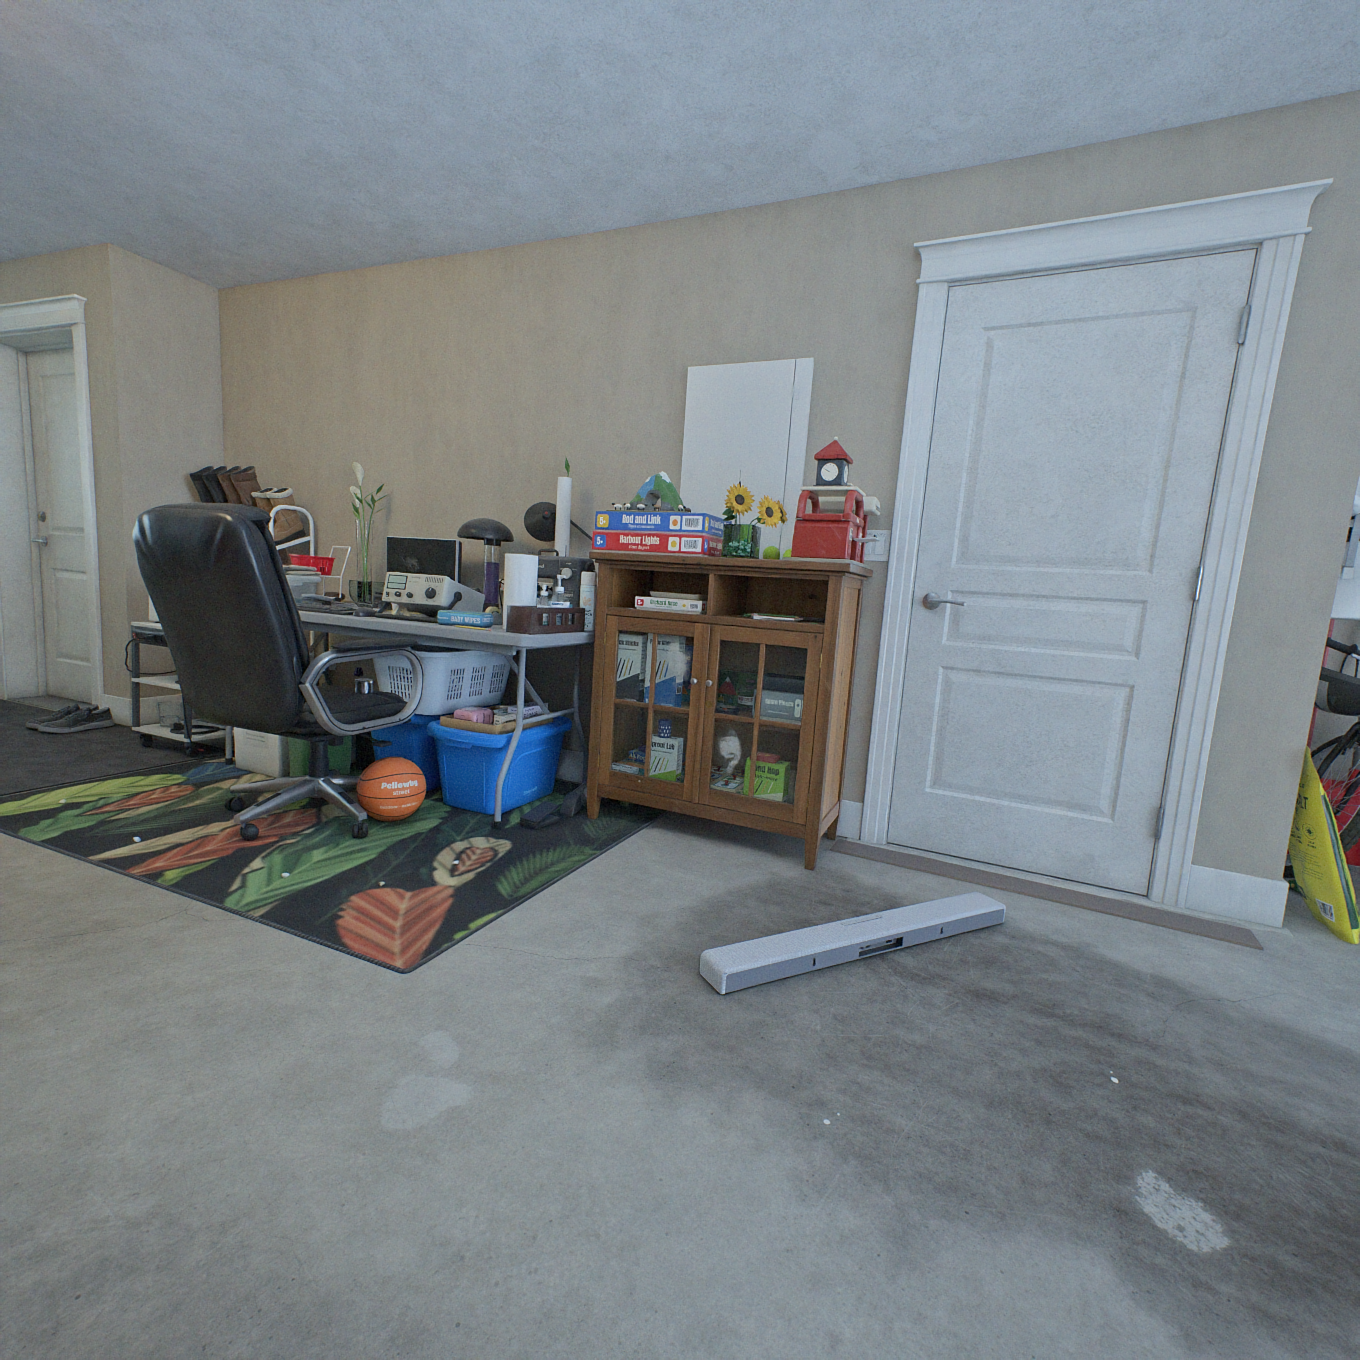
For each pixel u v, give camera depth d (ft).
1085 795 8.093
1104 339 7.646
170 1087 4.210
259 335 12.900
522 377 10.692
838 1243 3.470
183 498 13.043
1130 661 7.795
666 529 8.335
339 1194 3.563
